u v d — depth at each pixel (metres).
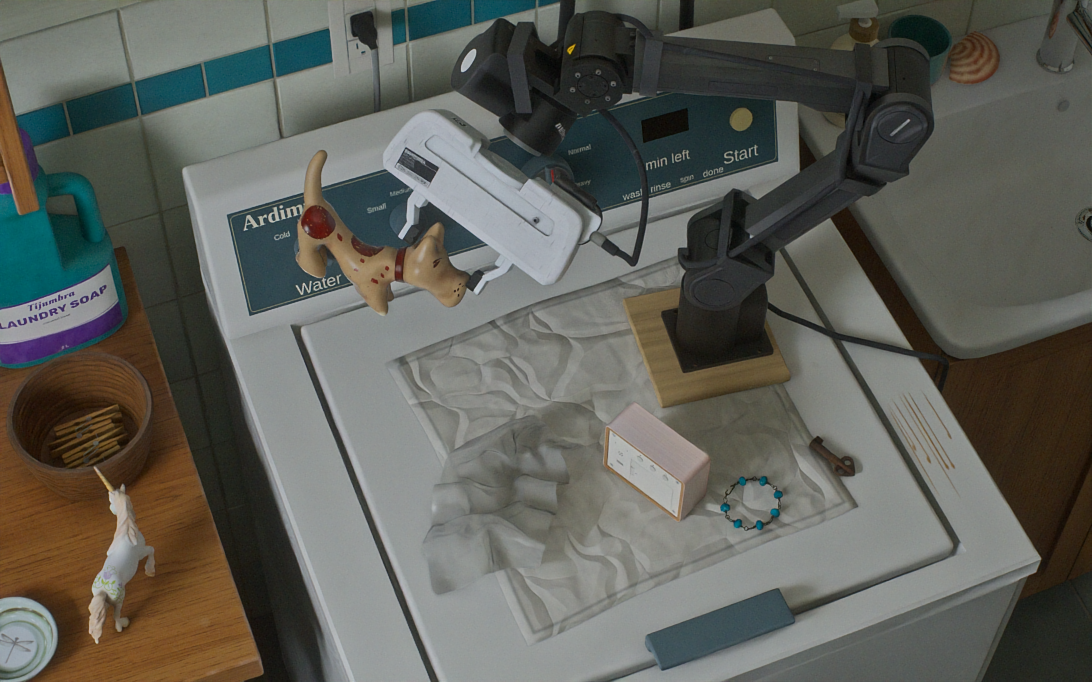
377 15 1.964
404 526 1.807
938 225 2.344
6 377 1.968
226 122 2.000
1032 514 2.505
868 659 1.820
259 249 1.906
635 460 1.799
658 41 1.604
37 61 1.831
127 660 1.764
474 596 1.761
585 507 1.822
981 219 2.355
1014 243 2.333
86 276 1.910
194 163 2.028
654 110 1.990
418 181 1.712
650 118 1.993
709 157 2.049
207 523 1.860
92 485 1.832
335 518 1.819
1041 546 2.604
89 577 1.820
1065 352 2.184
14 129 1.497
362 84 2.036
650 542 1.798
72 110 1.900
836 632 1.747
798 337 1.952
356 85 2.034
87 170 1.973
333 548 1.798
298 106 2.024
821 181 1.717
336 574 1.781
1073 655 2.763
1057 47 2.295
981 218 2.356
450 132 1.690
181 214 2.081
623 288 1.989
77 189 1.858
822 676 1.806
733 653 1.733
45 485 1.885
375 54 1.936
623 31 1.628
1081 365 2.226
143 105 1.934
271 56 1.955
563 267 1.698
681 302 1.881
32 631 1.771
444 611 1.751
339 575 1.780
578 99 1.635
